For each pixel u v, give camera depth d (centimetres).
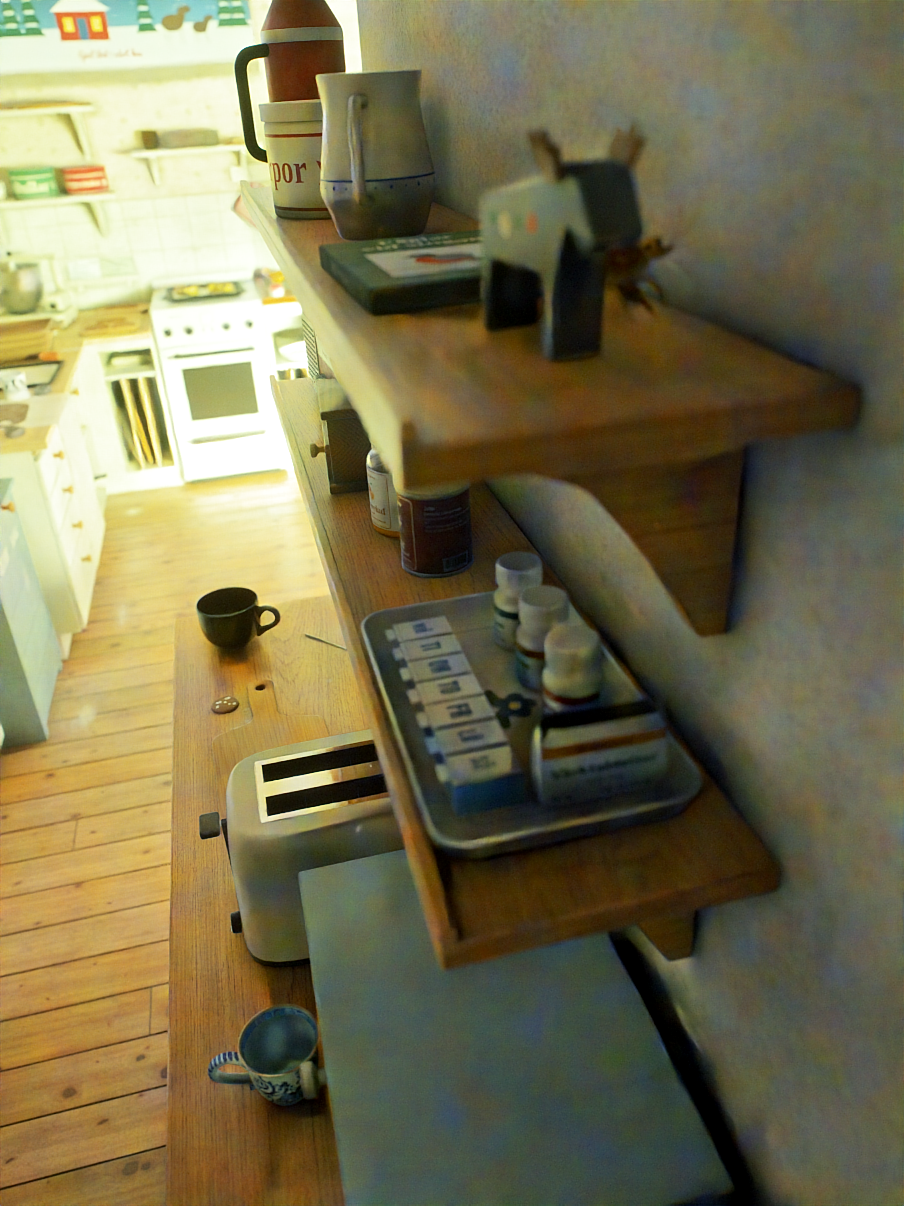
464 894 55.4
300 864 96.9
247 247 479.0
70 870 242.7
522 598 70.0
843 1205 55.9
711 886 55.2
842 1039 52.9
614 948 82.8
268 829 96.1
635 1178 65.5
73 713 304.7
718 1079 71.7
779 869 56.0
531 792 62.1
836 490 45.0
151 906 230.5
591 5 62.3
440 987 80.1
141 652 335.8
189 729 144.2
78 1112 184.6
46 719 293.8
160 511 448.2
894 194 38.0
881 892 46.9
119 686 317.2
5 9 409.7
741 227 49.3
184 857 120.1
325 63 117.6
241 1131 88.1
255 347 446.7
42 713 290.3
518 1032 76.0
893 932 46.5
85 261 463.6
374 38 131.4
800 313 45.5
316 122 97.6
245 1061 87.2
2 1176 174.4
